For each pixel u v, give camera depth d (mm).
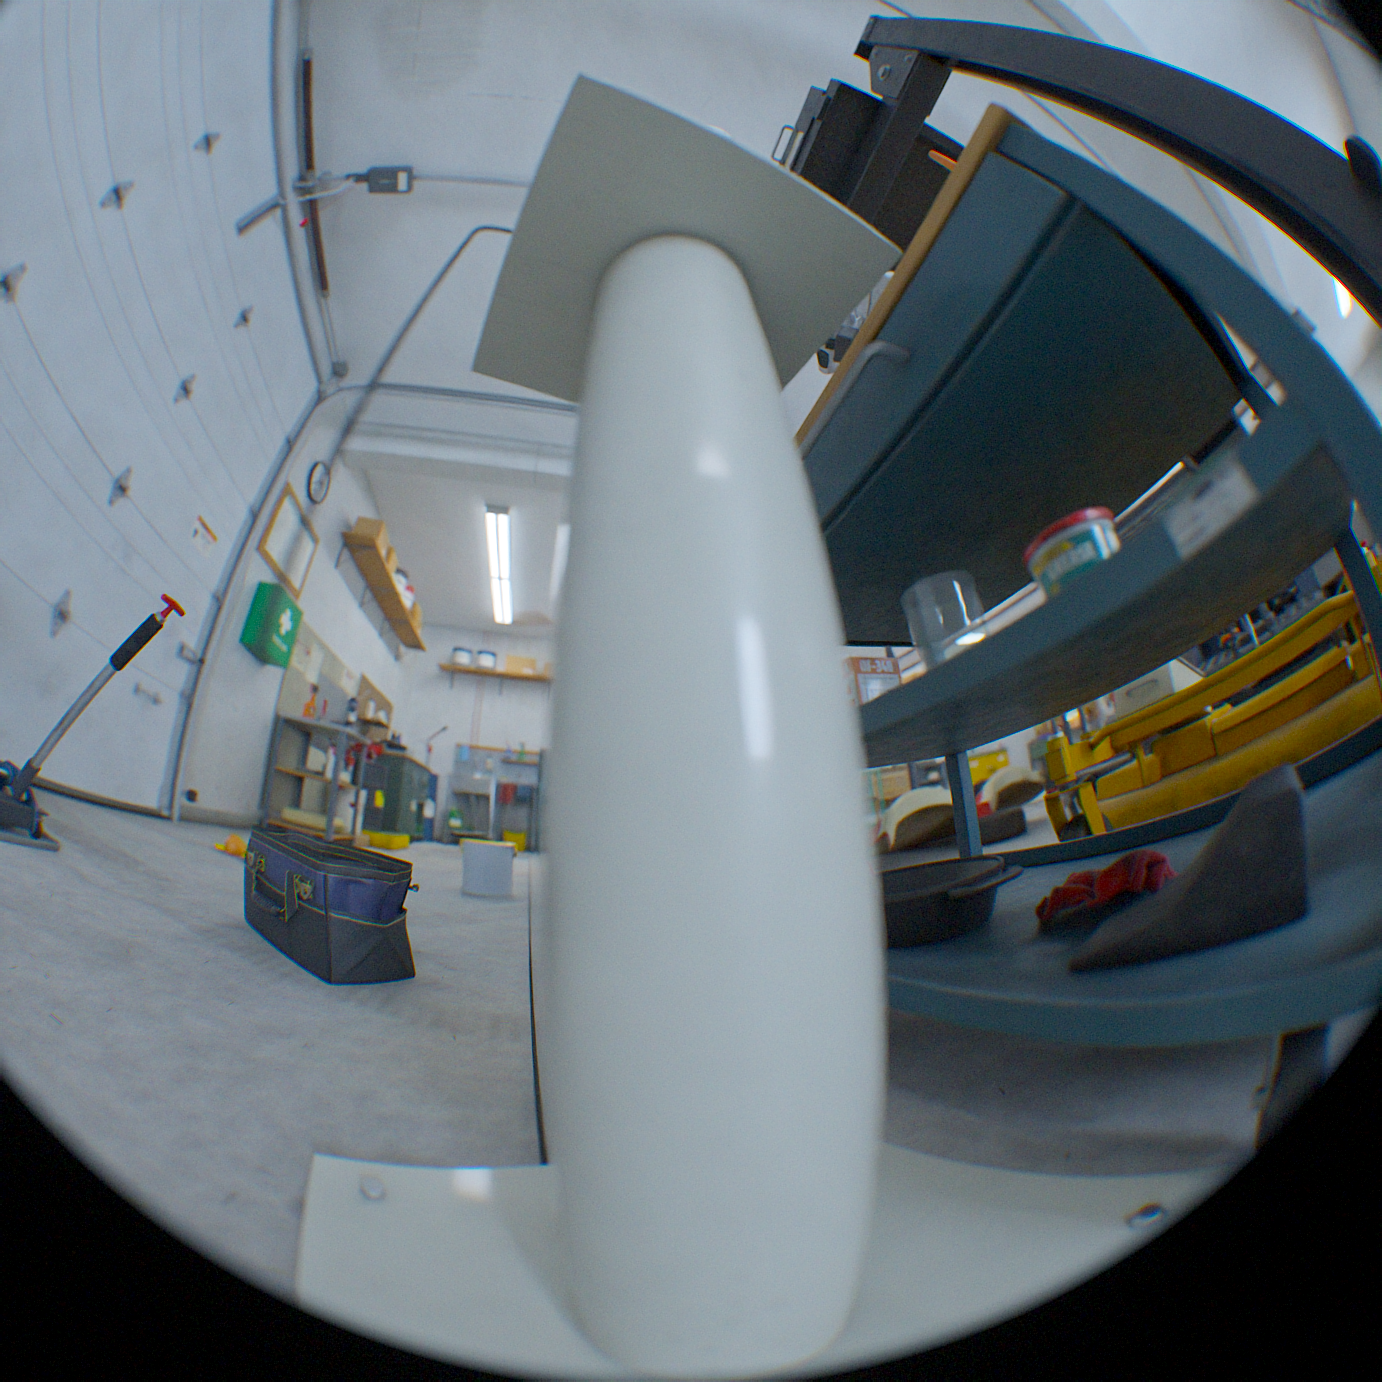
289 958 486
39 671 609
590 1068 98
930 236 391
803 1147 68
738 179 344
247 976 348
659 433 241
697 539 203
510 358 497
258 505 2111
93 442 866
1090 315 305
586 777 163
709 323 300
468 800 5363
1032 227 268
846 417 549
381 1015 404
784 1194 53
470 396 2990
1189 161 251
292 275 1946
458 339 2855
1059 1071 158
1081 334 323
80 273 601
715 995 106
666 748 157
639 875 134
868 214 1051
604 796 155
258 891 589
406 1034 369
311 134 1507
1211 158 222
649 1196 56
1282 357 99
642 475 228
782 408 298
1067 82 339
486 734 5921
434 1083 267
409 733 5610
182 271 1112
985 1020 191
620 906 130
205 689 1678
